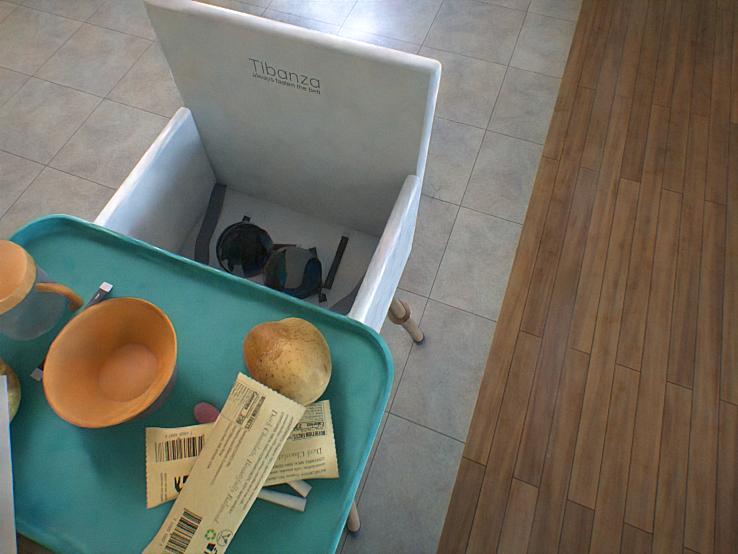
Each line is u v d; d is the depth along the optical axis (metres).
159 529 0.443
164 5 0.574
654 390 1.220
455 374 1.253
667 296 1.340
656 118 1.650
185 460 0.440
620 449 1.157
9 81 1.826
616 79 1.744
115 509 0.451
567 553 1.059
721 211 1.466
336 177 0.712
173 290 0.558
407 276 1.391
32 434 0.486
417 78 0.520
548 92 1.722
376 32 1.902
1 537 0.428
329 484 0.457
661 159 1.566
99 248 0.588
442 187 1.537
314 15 1.962
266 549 0.433
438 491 1.124
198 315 0.542
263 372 0.454
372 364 0.510
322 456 0.447
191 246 0.805
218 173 0.827
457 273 1.391
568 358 1.265
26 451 0.478
